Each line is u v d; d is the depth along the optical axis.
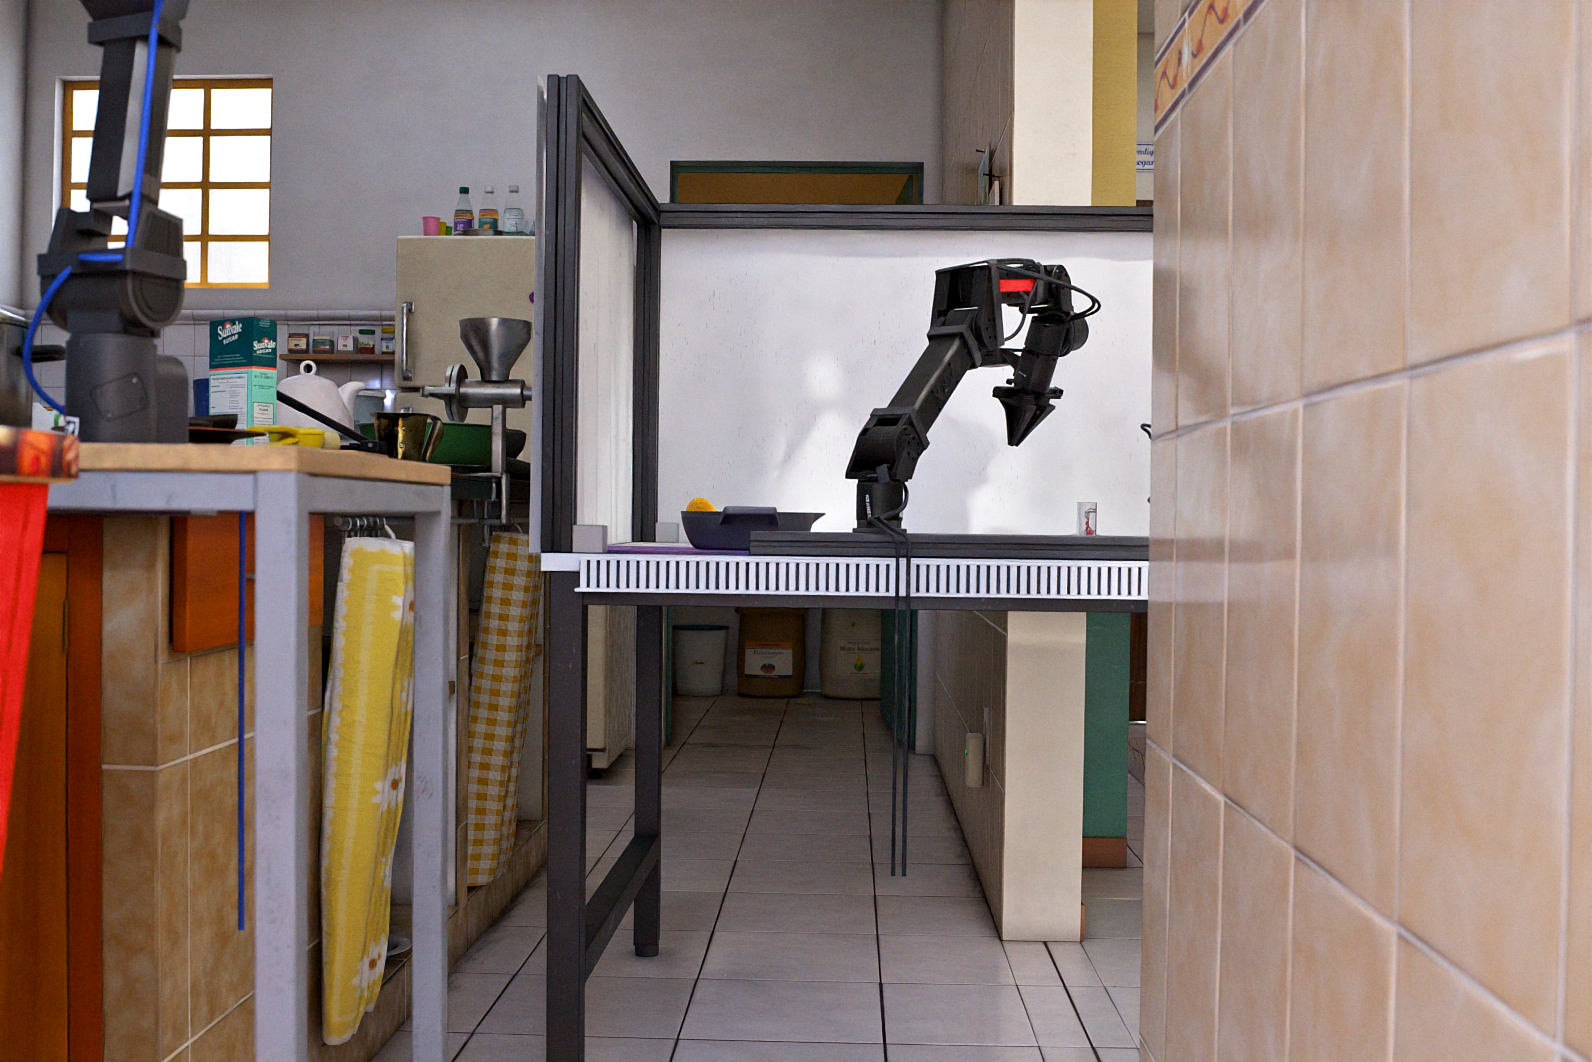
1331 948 0.959
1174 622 1.449
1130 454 2.871
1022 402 2.407
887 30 5.317
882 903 3.261
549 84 2.006
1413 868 0.821
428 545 1.335
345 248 5.383
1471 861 0.744
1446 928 0.773
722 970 2.763
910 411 2.058
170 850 1.581
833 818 4.178
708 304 2.897
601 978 2.703
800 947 2.918
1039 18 2.961
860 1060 2.310
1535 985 0.670
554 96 2.006
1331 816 0.963
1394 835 0.852
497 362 2.777
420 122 5.370
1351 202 0.939
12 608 0.849
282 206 5.389
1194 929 1.338
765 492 2.881
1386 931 0.861
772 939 2.971
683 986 2.665
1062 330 2.397
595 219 2.483
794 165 5.401
